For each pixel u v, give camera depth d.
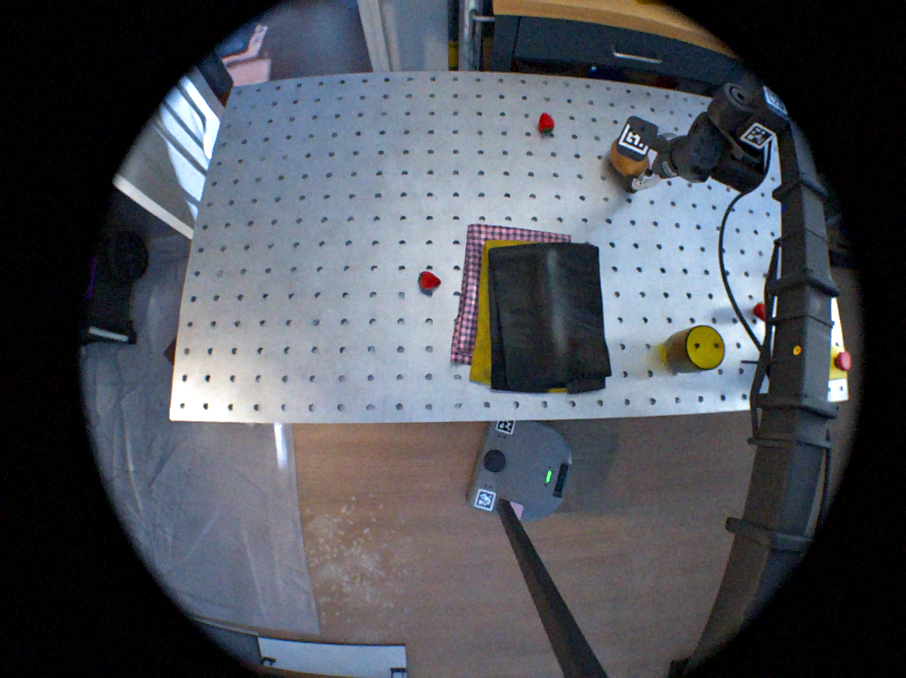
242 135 0.658
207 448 1.256
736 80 0.745
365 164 0.655
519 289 0.598
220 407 0.567
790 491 0.231
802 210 0.281
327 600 1.190
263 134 0.660
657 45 0.687
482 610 1.211
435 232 0.637
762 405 0.276
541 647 1.193
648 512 1.296
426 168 0.659
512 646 1.190
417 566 1.229
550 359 0.572
